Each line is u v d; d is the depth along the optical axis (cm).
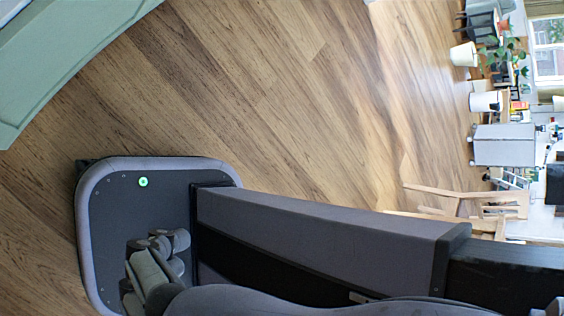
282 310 5.4
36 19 20.6
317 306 38.6
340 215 40.7
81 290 68.0
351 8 155.6
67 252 66.4
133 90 80.3
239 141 106.9
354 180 156.3
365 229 33.6
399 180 193.8
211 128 99.0
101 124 74.2
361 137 160.5
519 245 26.0
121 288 9.3
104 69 73.9
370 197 168.0
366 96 164.1
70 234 67.4
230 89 103.9
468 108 336.3
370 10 169.9
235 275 54.7
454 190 290.8
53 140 64.7
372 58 169.5
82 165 62.6
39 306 58.2
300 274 41.3
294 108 125.5
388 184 182.9
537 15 376.0
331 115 142.4
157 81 85.4
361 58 161.2
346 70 151.1
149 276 7.4
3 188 54.4
